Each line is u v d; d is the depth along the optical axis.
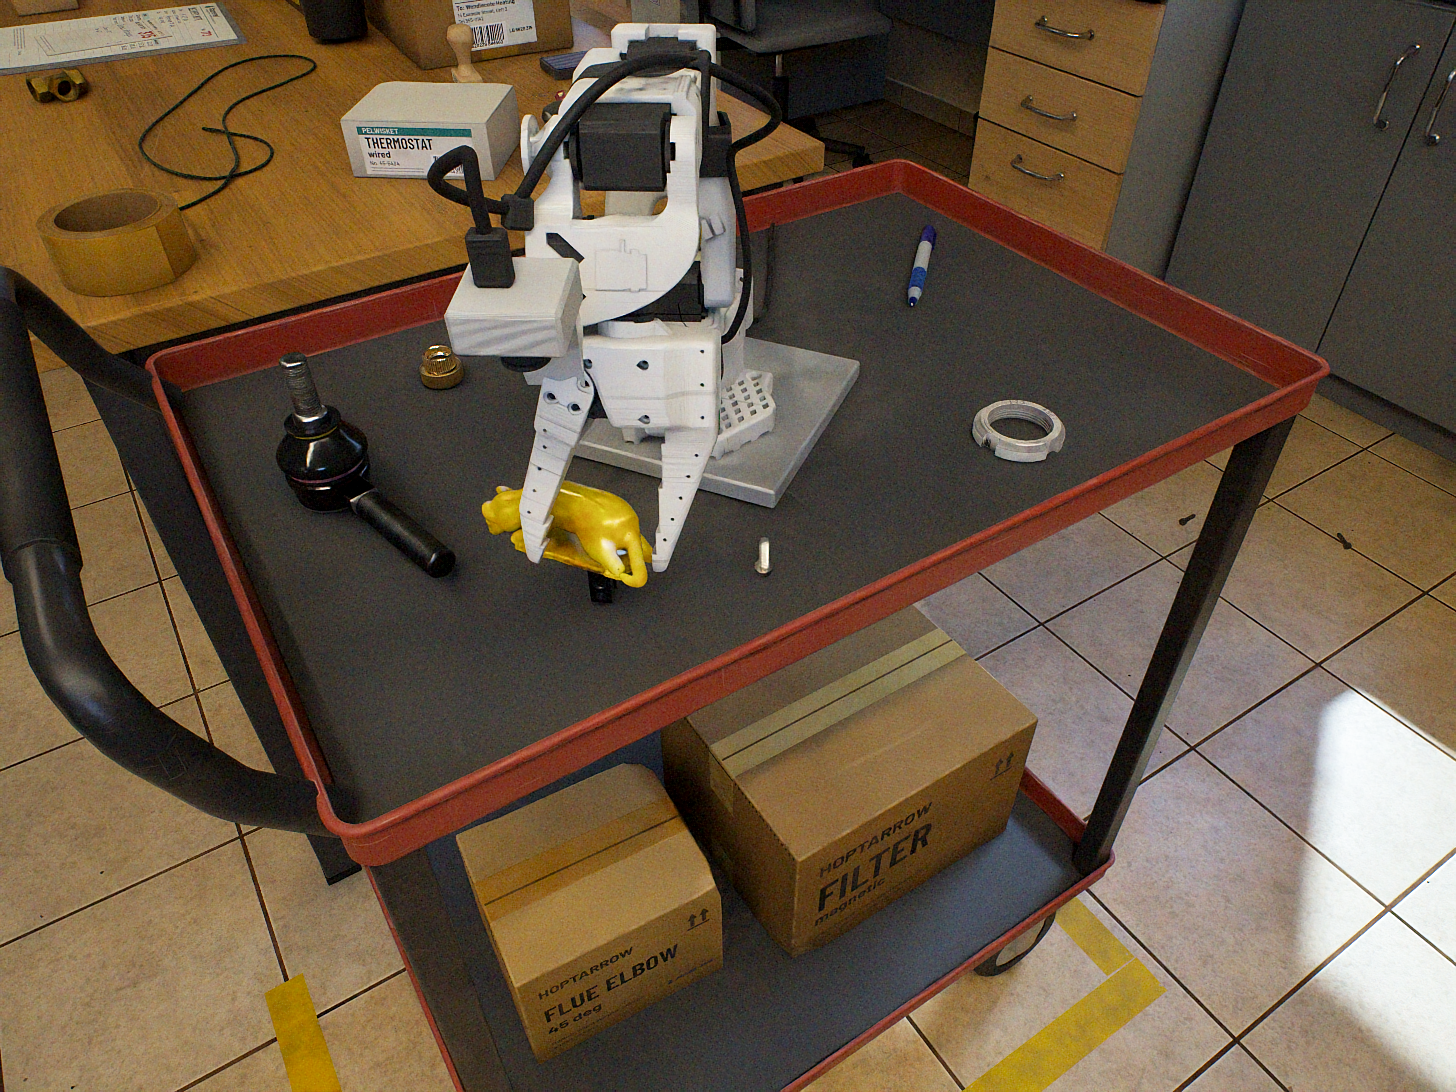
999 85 2.302
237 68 1.259
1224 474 0.774
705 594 0.576
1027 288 0.853
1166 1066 1.150
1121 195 2.161
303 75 1.226
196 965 1.243
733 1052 0.978
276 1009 1.201
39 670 0.362
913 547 0.606
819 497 0.642
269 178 0.992
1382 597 1.721
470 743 0.498
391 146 0.970
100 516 1.894
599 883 0.937
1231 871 1.334
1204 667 1.603
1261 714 1.531
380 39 1.353
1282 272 2.114
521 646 0.546
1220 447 0.677
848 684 1.064
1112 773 1.012
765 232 0.938
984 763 1.017
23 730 1.516
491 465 0.669
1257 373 0.751
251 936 1.271
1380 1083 1.135
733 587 0.580
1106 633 1.659
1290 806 1.408
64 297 0.809
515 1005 0.995
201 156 1.037
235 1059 1.160
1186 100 2.104
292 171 1.006
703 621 0.560
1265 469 0.753
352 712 0.513
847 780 0.974
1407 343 1.954
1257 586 1.741
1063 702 1.550
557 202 0.373
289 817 0.428
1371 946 1.256
